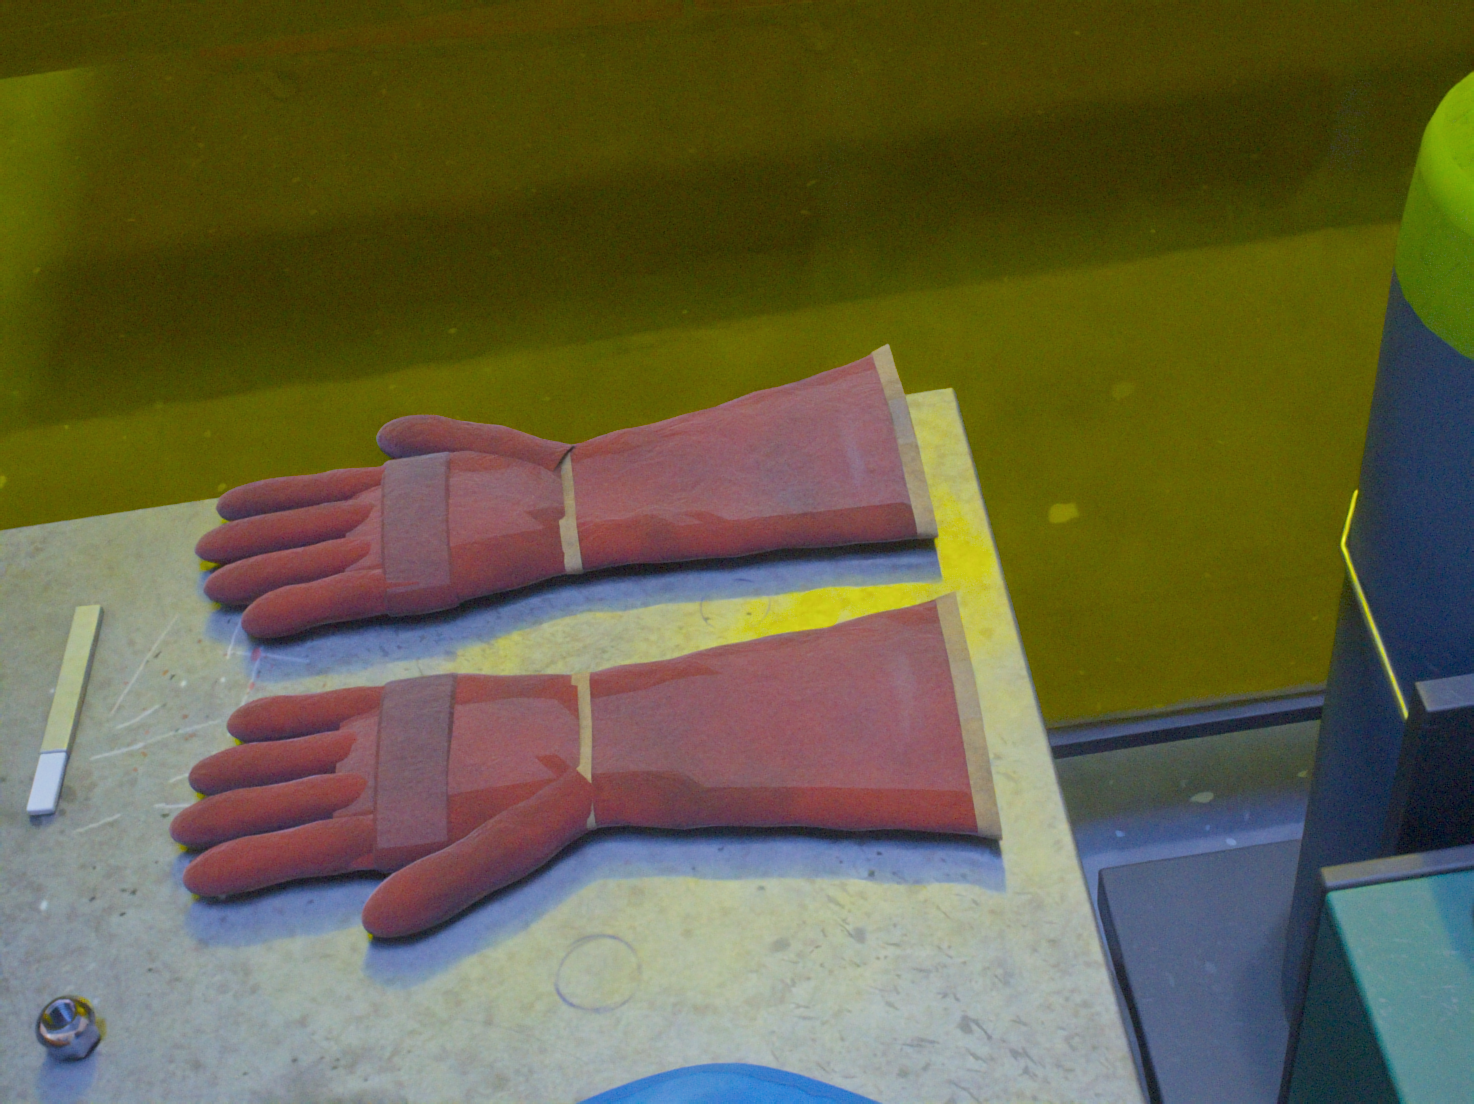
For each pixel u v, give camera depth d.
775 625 0.957
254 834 0.888
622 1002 0.827
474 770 0.882
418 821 0.869
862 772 0.871
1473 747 1.035
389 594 0.968
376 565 0.979
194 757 0.938
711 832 0.880
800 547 0.975
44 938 0.877
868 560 0.980
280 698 0.929
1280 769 1.847
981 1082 0.787
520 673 0.953
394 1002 0.838
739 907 0.853
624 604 0.976
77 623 0.995
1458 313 0.943
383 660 0.967
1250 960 1.493
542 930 0.855
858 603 0.962
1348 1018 1.028
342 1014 0.836
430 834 0.866
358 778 0.890
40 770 0.935
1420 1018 0.985
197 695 0.964
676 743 0.892
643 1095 0.792
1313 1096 1.127
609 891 0.865
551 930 0.854
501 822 0.865
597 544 0.977
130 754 0.943
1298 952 1.387
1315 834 1.295
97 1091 0.823
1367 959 1.009
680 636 0.959
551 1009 0.828
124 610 1.007
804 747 0.881
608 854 0.878
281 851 0.869
